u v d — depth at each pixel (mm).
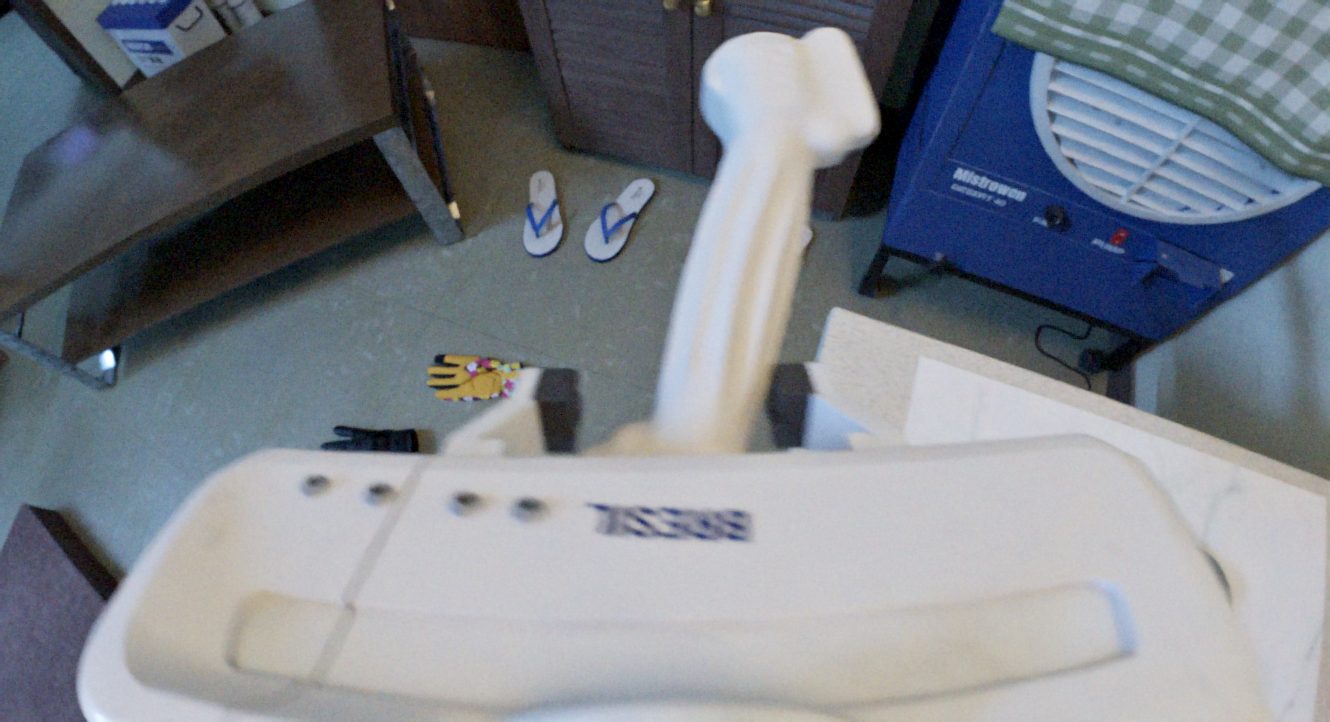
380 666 74
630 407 1200
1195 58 474
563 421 148
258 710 56
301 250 1224
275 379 1274
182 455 1203
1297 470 348
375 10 1150
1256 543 329
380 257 1395
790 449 401
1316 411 539
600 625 81
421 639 79
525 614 81
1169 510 86
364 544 92
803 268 1309
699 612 81
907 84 1298
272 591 82
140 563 79
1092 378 1153
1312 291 587
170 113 1085
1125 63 532
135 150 1047
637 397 1207
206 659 69
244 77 1101
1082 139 659
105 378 1299
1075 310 973
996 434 389
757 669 74
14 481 1188
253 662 72
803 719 56
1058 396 398
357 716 61
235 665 71
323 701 65
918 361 418
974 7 702
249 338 1326
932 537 89
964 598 78
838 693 70
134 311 1197
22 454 1223
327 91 1041
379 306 1336
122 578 1076
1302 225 563
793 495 100
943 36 920
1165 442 373
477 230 1407
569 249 1366
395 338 1298
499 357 1263
